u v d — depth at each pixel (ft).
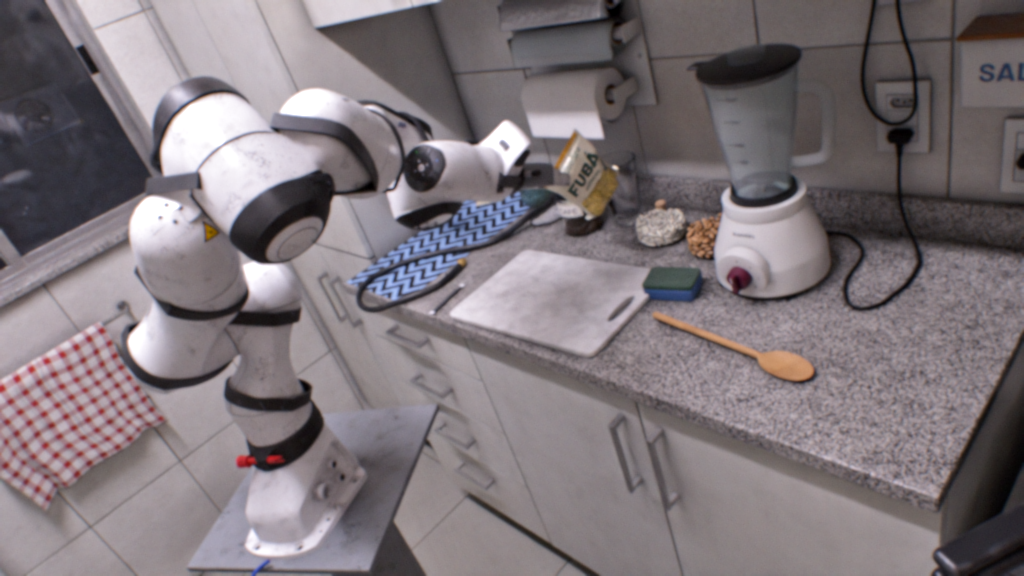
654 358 3.569
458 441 5.685
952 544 1.779
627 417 3.746
